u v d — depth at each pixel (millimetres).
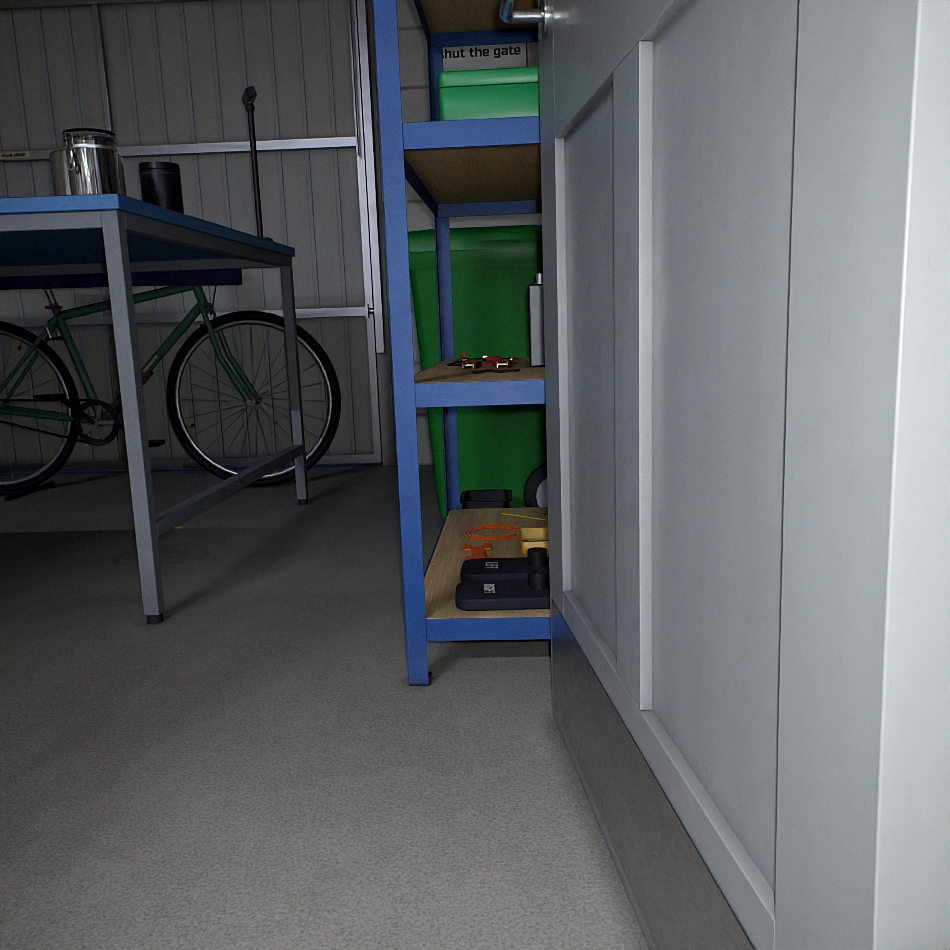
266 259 2716
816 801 483
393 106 1355
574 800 1141
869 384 407
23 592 2171
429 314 2557
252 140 2702
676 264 709
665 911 791
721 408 626
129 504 3245
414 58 3628
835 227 431
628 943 880
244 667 1632
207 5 3674
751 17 546
